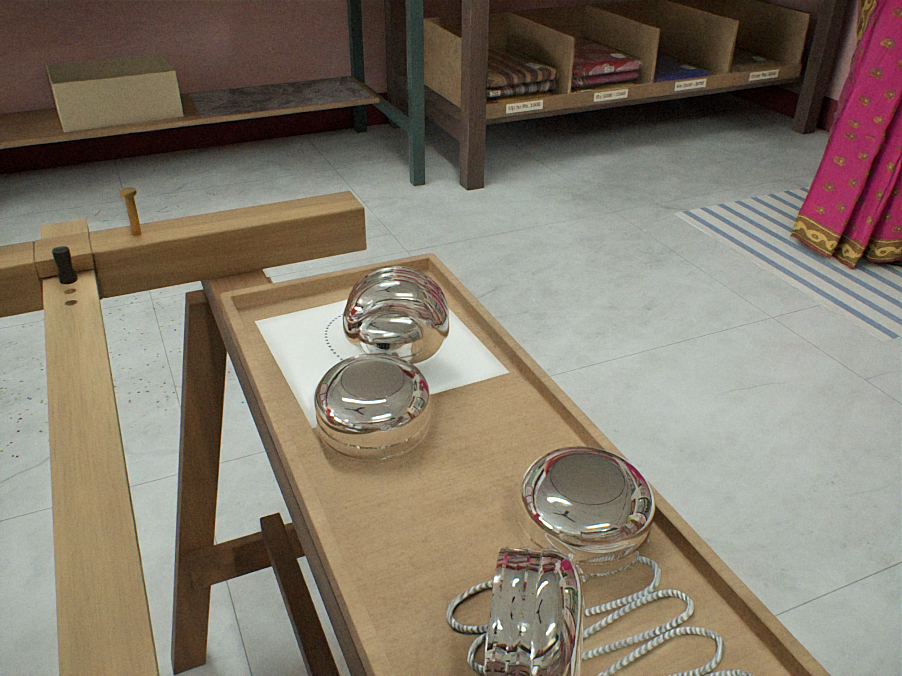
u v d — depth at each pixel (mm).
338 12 2610
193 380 822
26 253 671
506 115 2354
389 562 442
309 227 742
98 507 449
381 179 2423
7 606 1109
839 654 1051
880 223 1893
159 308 1782
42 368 1587
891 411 1483
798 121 2786
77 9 2313
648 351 1647
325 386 513
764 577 1157
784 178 2444
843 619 1097
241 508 1268
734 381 1560
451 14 2764
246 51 2555
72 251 674
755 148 2666
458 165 2524
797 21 2680
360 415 494
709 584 429
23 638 1066
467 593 421
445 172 2474
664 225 2158
